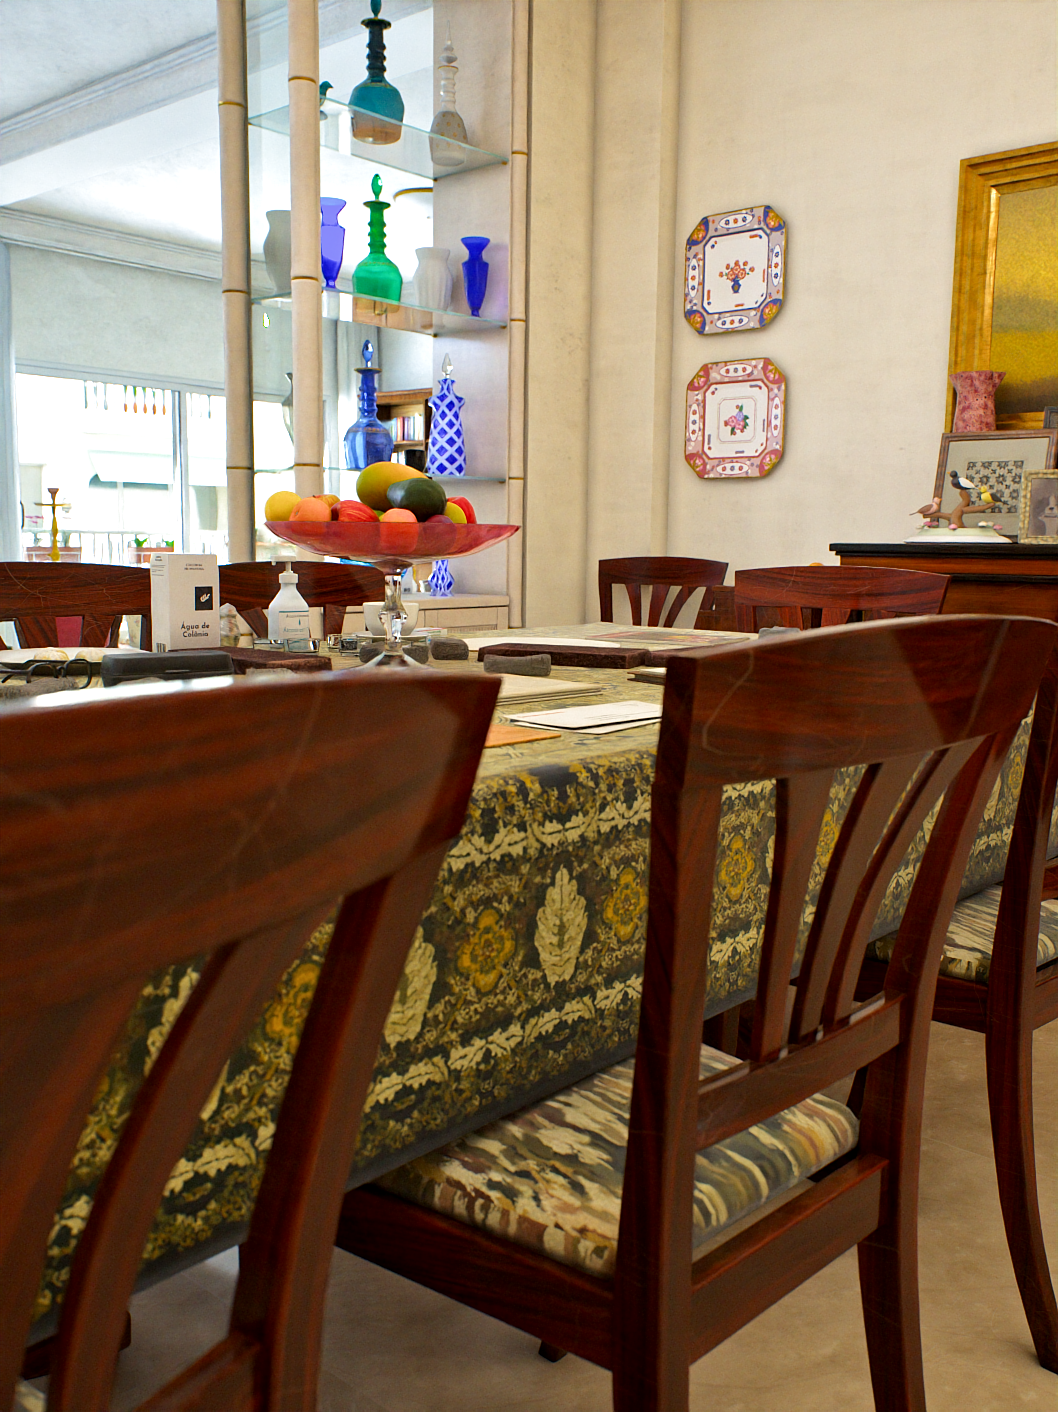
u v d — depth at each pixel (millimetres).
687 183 4319
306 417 3642
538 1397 1462
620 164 4370
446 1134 1009
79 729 369
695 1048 853
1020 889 1499
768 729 773
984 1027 1555
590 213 4455
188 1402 569
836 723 810
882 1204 1111
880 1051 1062
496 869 1024
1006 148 3626
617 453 4484
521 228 4203
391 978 615
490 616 4283
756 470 4212
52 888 379
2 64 5747
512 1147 1042
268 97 5629
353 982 593
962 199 3653
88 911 393
